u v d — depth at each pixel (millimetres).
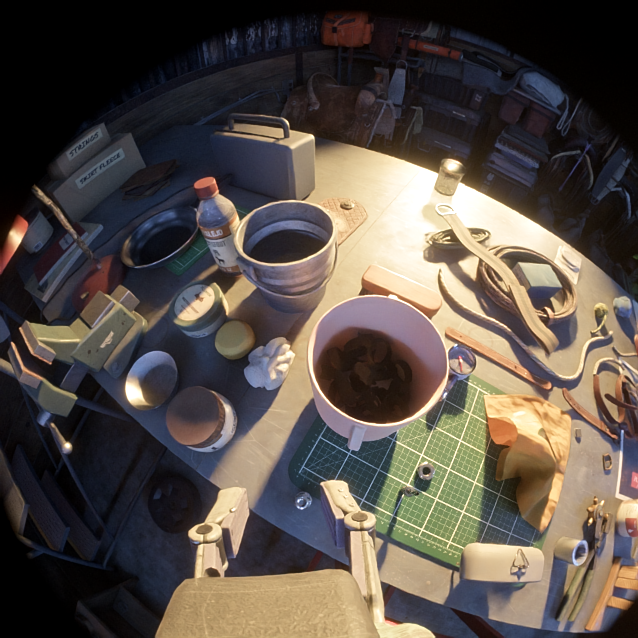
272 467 361
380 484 359
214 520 84
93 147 447
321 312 456
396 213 570
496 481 367
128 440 1216
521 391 426
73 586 649
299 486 352
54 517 604
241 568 1052
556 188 2131
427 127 1878
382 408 329
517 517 347
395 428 251
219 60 744
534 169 1667
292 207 378
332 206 559
